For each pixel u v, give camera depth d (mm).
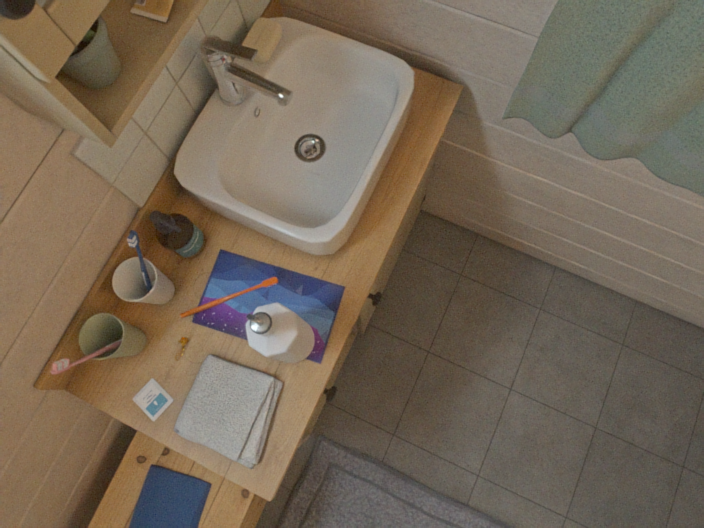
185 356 833
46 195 630
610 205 1166
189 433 777
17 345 691
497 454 1496
